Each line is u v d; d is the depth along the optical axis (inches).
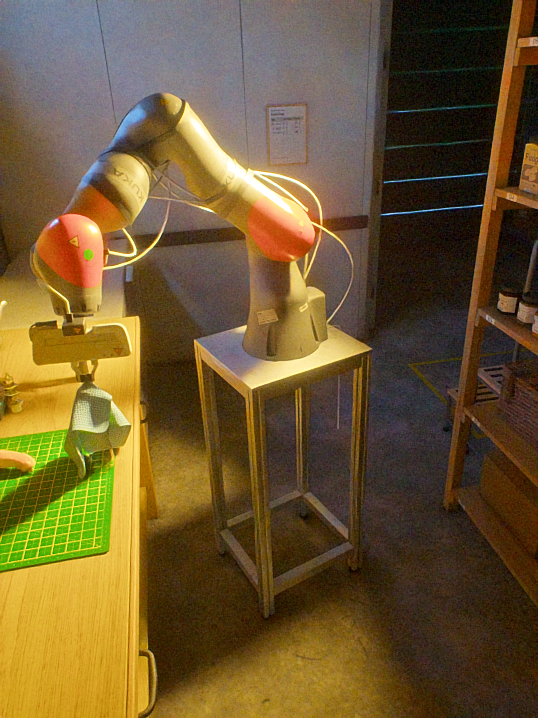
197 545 89.95
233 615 78.23
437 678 69.33
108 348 47.69
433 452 108.92
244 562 79.40
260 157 128.37
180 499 99.76
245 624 76.90
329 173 133.04
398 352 147.09
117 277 103.65
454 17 202.89
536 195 65.31
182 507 97.91
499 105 67.02
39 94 114.68
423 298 179.96
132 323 80.18
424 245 231.70
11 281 103.82
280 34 118.29
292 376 62.46
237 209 57.33
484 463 87.56
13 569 40.86
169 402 129.27
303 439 86.60
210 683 69.82
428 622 76.15
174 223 131.15
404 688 68.38
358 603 79.17
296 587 81.97
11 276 106.44
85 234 45.23
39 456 52.59
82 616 37.07
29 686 33.05
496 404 84.61
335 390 131.12
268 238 58.38
